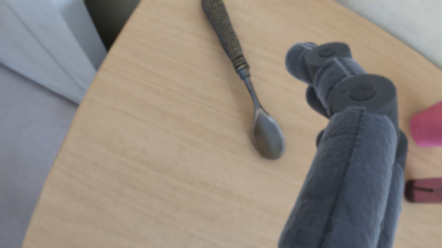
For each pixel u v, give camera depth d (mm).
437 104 260
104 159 226
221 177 243
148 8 264
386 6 313
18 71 966
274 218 245
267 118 254
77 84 662
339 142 53
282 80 276
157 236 221
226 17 256
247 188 246
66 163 218
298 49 96
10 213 886
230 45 250
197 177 239
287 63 101
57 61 522
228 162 248
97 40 400
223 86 262
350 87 65
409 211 276
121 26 638
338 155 51
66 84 723
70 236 205
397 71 314
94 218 213
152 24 261
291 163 259
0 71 987
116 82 242
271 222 244
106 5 562
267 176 252
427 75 327
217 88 260
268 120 255
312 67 84
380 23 345
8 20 375
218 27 254
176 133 244
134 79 246
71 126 225
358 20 318
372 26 321
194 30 269
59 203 209
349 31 310
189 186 236
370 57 309
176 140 242
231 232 235
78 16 317
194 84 257
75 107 1034
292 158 261
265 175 252
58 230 204
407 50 327
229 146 251
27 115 982
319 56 85
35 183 937
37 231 199
